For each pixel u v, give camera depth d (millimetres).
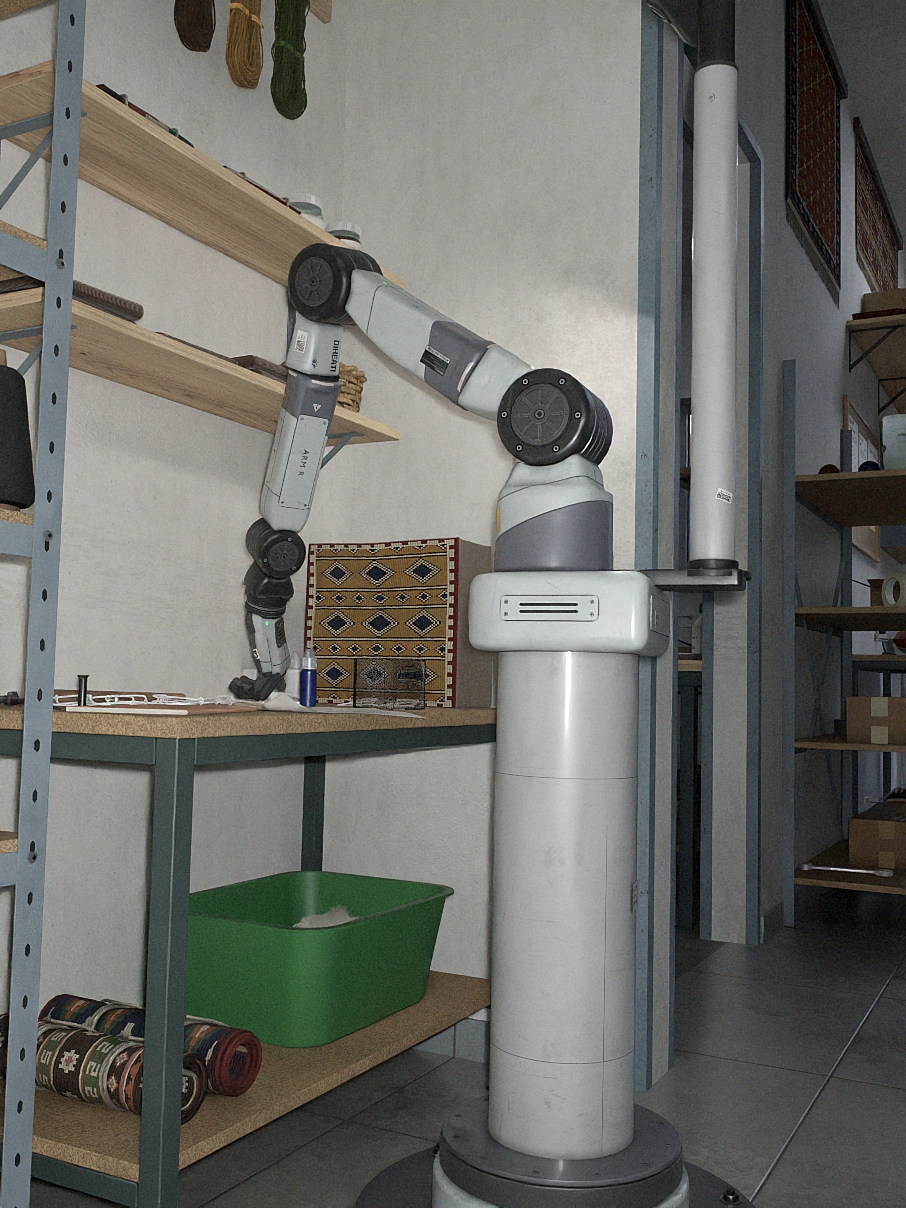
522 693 1331
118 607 1749
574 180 2074
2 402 1150
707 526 1333
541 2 2132
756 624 3059
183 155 1601
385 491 2213
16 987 1123
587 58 2080
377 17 2303
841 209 4301
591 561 1349
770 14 3276
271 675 1717
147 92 1819
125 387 1768
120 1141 1246
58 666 1644
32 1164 1252
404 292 1522
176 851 1198
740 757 3054
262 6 2085
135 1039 1341
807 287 3705
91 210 1710
